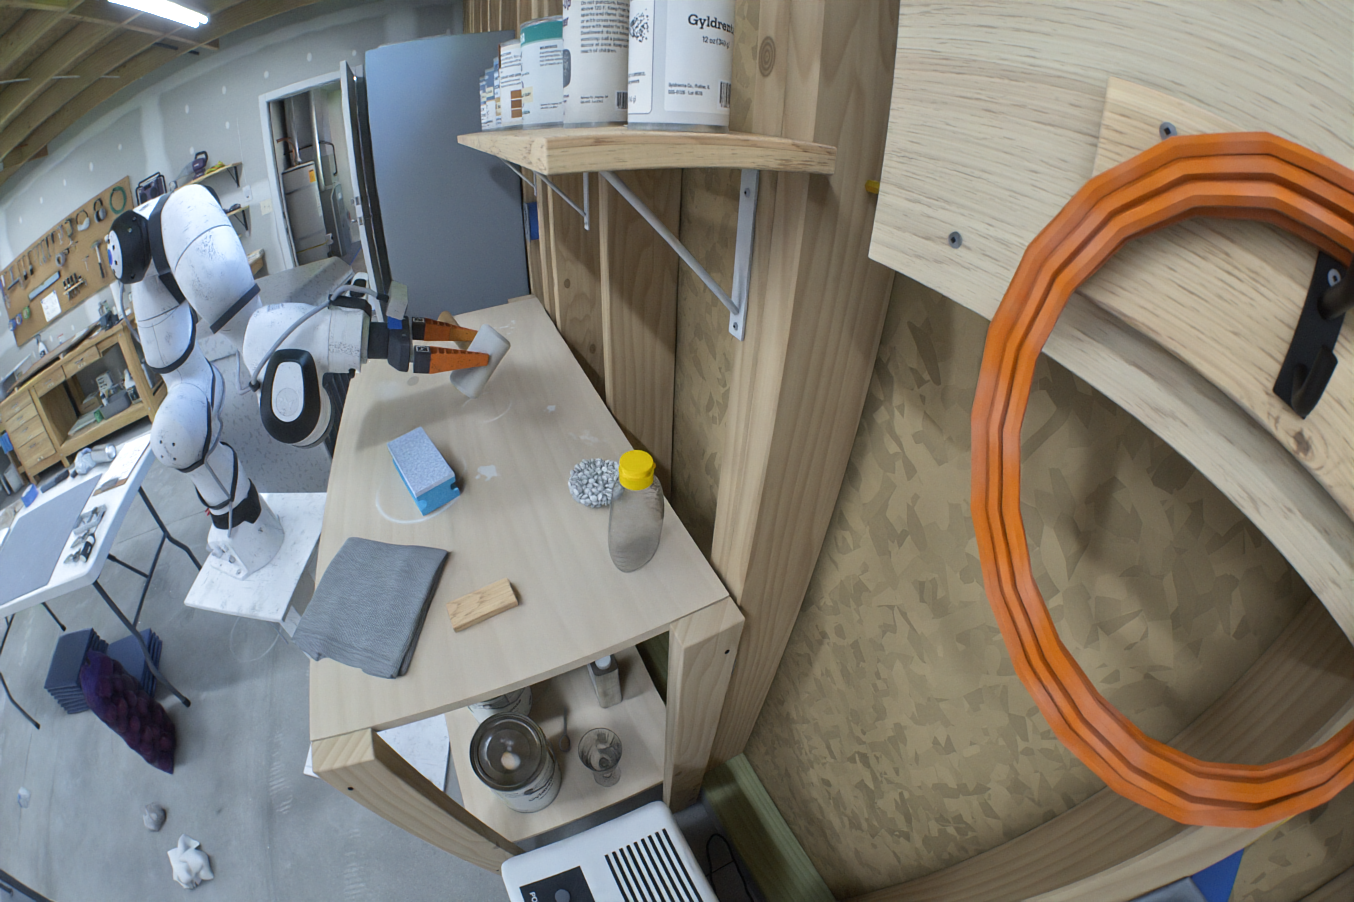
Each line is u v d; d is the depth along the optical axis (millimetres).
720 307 724
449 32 2696
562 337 1211
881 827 594
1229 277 77
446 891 820
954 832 442
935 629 456
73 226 1370
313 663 443
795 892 799
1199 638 181
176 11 798
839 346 424
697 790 1004
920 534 458
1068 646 300
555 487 723
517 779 770
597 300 1203
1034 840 294
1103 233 108
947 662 444
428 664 474
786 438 456
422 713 430
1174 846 102
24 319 1196
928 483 435
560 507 690
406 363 546
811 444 483
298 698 1147
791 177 323
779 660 797
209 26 1357
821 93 275
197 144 1977
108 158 1402
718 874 936
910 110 202
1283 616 111
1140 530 233
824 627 659
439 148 1133
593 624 540
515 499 697
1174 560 205
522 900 472
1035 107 139
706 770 1036
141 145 1601
